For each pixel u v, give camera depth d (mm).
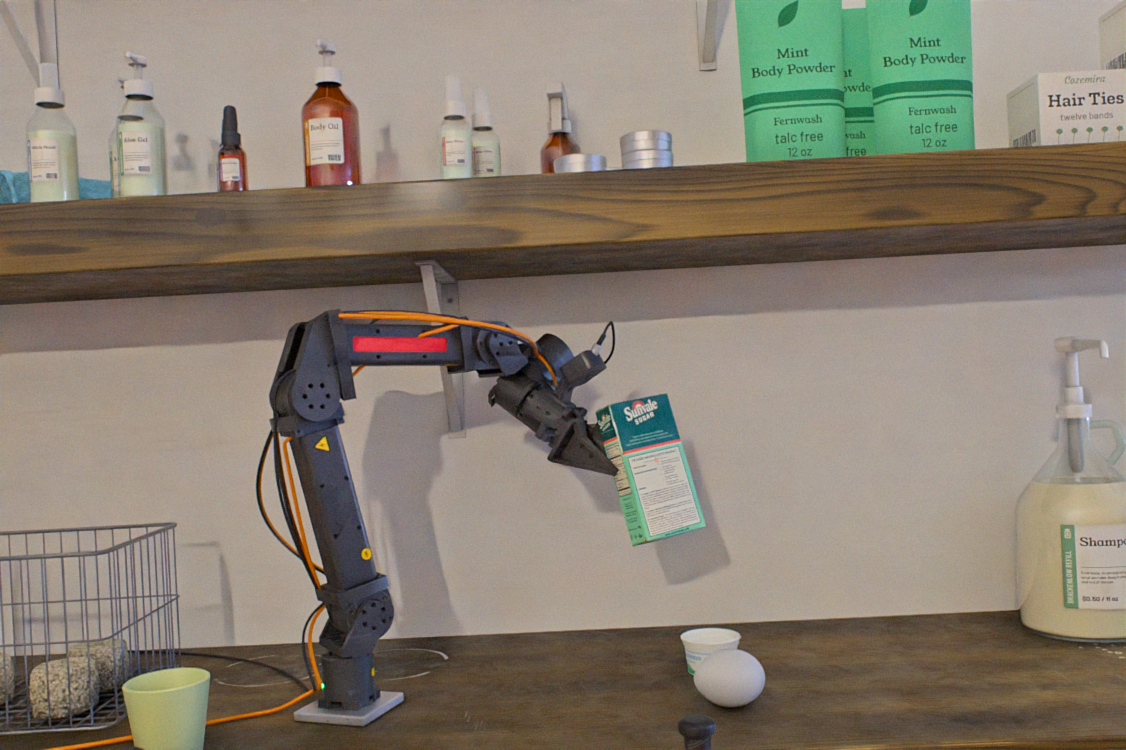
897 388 1500
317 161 1226
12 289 1347
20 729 1142
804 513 1503
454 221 1204
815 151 1228
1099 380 1493
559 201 1201
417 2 1515
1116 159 1186
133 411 1526
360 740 1066
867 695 1129
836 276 1501
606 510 1510
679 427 1507
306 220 1208
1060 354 1494
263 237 1209
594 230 1200
